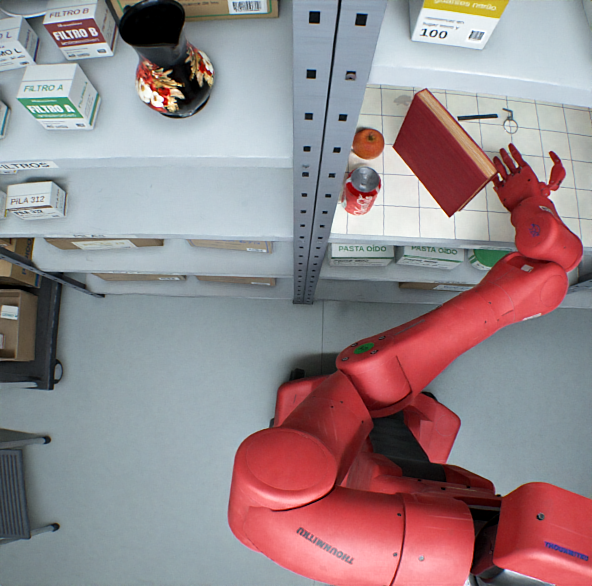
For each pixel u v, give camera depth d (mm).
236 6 598
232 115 598
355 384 644
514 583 345
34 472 1713
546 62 397
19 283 1588
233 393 1777
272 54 614
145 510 1700
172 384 1779
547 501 335
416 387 648
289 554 387
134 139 592
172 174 964
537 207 729
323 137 548
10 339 1626
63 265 1318
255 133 594
